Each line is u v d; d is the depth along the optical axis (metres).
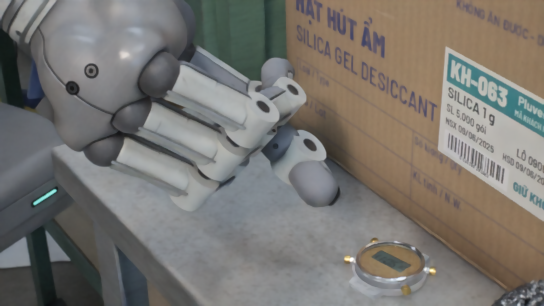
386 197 0.674
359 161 0.693
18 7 0.541
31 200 0.986
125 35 0.519
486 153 0.562
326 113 0.717
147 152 0.566
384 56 0.631
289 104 0.580
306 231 0.647
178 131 0.550
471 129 0.568
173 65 0.523
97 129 0.540
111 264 0.778
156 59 0.521
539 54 0.503
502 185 0.557
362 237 0.639
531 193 0.536
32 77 2.120
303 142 0.611
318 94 0.720
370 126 0.668
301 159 0.605
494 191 0.566
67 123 0.541
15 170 0.973
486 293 0.582
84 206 0.725
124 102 0.530
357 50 0.658
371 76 0.651
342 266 0.611
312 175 0.601
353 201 0.678
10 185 0.961
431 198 0.626
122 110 0.534
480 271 0.602
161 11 0.540
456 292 0.584
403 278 0.579
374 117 0.660
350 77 0.675
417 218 0.647
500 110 0.541
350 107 0.685
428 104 0.601
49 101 0.578
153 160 0.567
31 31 0.550
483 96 0.550
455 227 0.611
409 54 0.605
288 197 0.686
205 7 0.928
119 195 0.695
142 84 0.523
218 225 0.656
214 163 0.561
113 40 0.519
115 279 0.780
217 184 0.582
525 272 0.561
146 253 0.638
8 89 1.736
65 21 0.537
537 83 0.510
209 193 0.580
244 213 0.669
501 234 0.571
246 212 0.670
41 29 0.544
